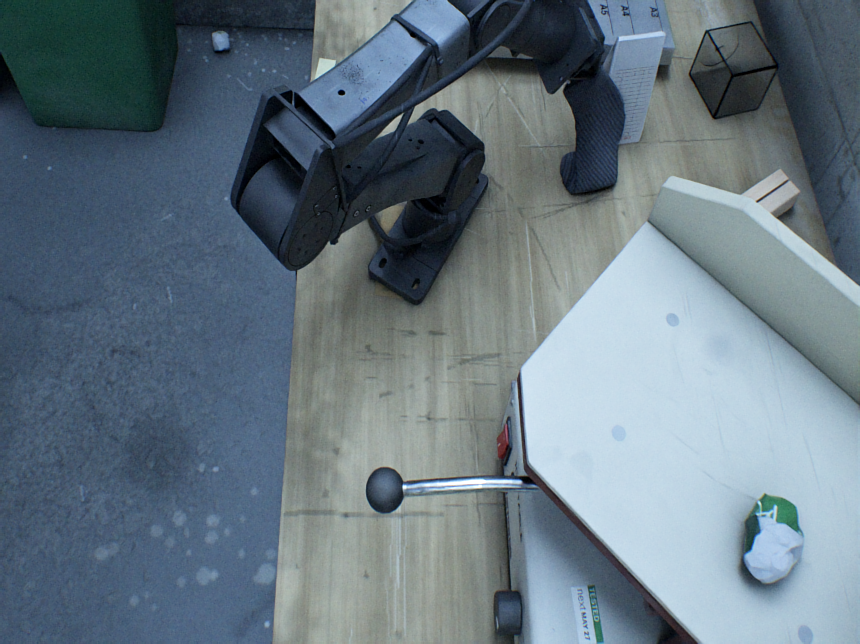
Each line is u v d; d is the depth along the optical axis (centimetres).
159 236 204.2
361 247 103.7
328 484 88.2
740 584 61.7
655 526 63.7
